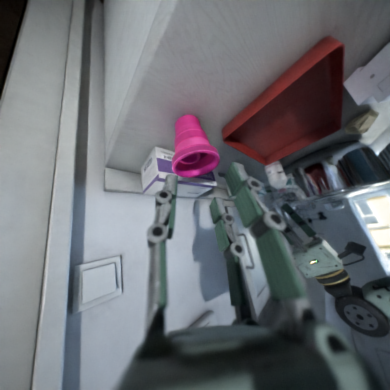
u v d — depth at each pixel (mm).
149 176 307
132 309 288
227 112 241
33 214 224
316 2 134
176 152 213
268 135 328
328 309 1563
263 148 382
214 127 270
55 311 201
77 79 346
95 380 222
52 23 360
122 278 294
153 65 157
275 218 87
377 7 146
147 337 57
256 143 351
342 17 148
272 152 416
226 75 182
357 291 285
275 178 470
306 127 327
